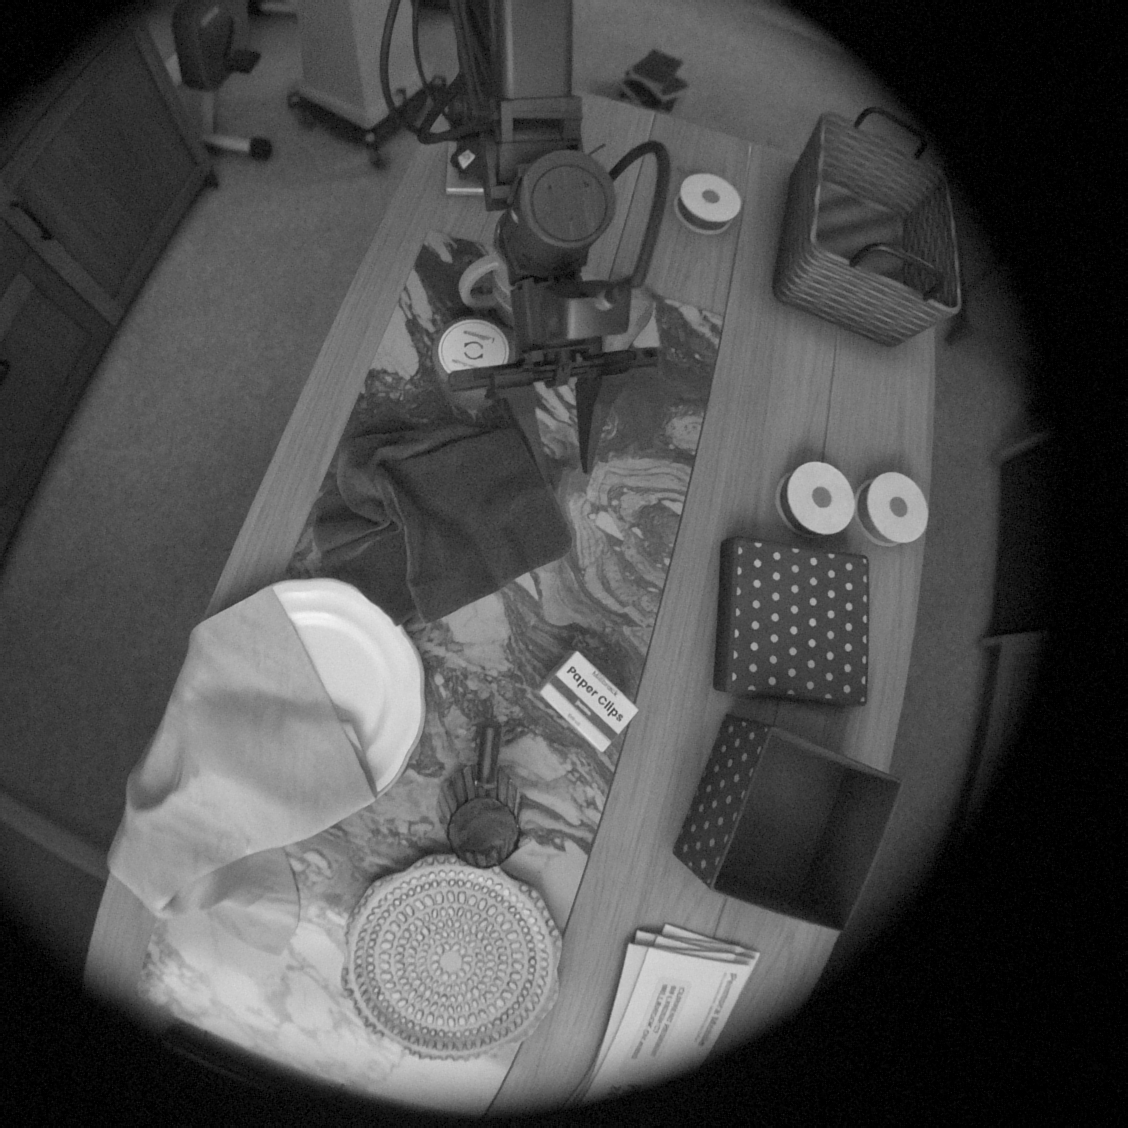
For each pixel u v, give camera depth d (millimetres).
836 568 487
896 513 505
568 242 321
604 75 1670
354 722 475
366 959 426
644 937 433
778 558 490
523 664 494
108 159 1118
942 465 1327
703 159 643
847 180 612
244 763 441
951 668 1197
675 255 605
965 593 1242
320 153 1582
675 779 471
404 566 511
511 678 491
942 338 1425
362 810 464
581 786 468
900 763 1146
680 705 486
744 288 594
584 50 1704
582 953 434
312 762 453
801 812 457
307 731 461
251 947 433
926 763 1143
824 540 523
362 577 506
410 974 423
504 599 509
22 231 973
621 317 320
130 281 1333
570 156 312
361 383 566
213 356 1411
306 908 443
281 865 448
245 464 1336
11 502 1182
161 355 1414
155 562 1277
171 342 1423
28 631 1236
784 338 579
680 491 533
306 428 554
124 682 1208
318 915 441
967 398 1378
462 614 505
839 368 570
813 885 426
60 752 1167
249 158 1583
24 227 974
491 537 518
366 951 428
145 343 1424
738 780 412
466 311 584
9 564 1277
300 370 1398
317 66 1387
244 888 427
